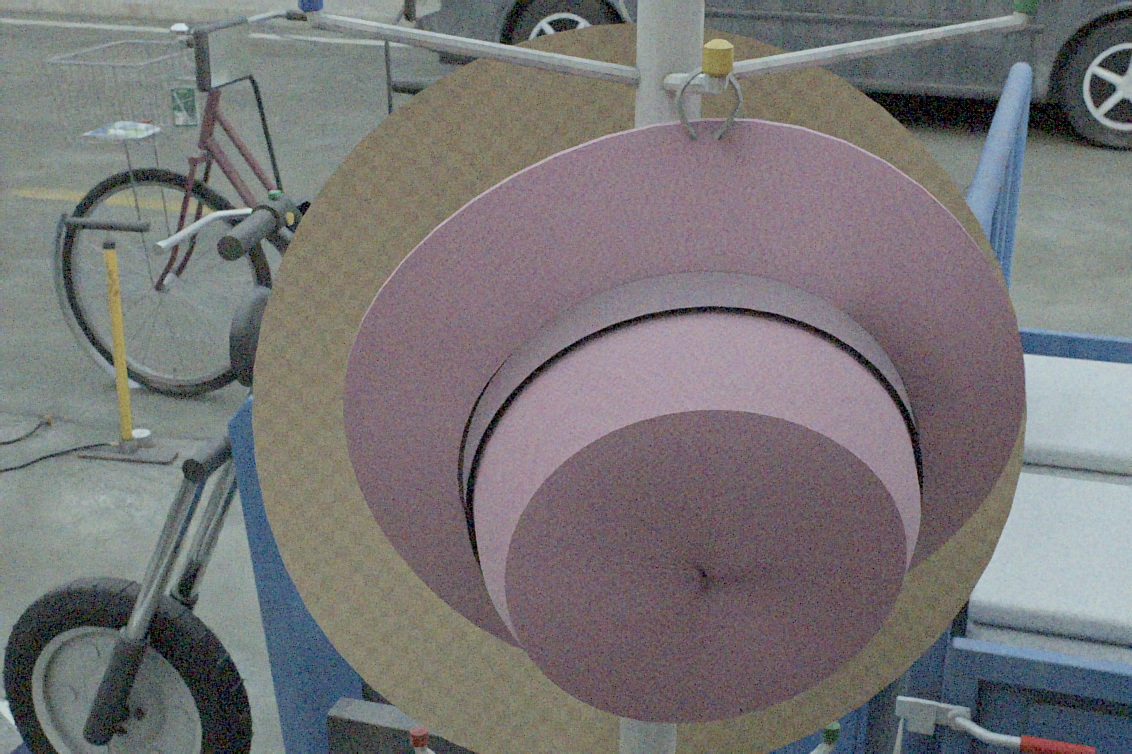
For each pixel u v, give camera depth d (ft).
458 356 1.951
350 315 2.720
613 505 1.806
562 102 2.651
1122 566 5.737
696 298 1.826
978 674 5.205
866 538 1.837
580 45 2.621
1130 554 5.826
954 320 1.974
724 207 1.872
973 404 2.039
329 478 2.754
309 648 7.351
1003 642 5.521
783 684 1.991
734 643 1.946
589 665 1.936
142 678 8.554
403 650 2.781
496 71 2.621
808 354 1.807
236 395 15.020
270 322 2.705
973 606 5.516
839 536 1.828
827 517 1.809
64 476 13.262
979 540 2.779
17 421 14.376
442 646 2.792
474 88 2.627
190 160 13.978
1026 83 7.156
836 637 1.942
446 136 2.650
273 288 2.693
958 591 2.796
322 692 7.508
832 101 2.683
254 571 7.156
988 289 1.985
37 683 8.713
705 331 1.798
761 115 2.686
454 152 2.661
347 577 2.764
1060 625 5.437
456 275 1.917
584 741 2.833
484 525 1.900
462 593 2.235
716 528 1.835
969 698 5.242
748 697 2.000
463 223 1.897
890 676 2.830
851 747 6.159
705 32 2.636
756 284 1.858
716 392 1.749
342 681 7.711
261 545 7.095
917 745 5.439
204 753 8.485
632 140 1.863
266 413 2.728
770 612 1.920
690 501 1.808
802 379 1.778
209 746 8.448
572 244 1.877
